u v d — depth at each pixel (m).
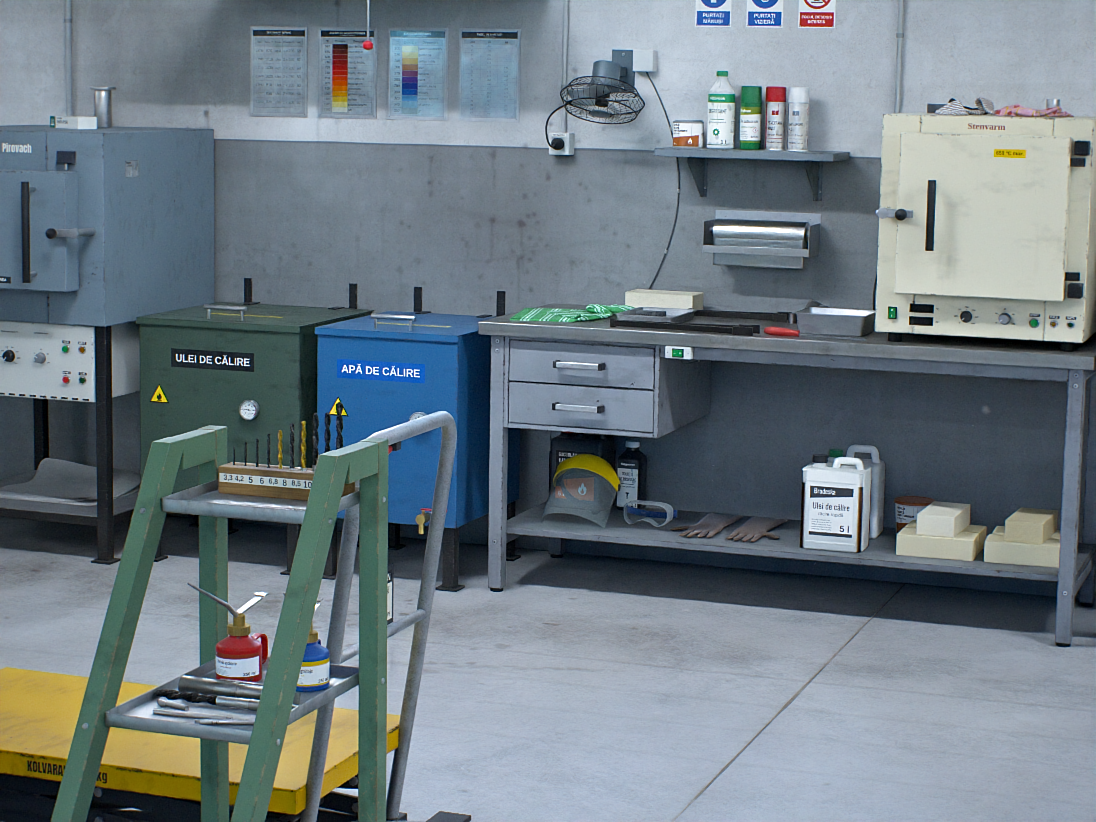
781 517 7.476
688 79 7.393
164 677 6.079
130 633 3.519
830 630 6.728
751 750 5.512
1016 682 6.175
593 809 5.048
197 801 4.100
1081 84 6.972
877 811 5.064
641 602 7.048
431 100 7.703
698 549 6.955
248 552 7.677
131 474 7.952
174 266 7.733
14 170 7.299
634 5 7.423
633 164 7.493
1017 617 6.928
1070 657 6.453
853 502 6.836
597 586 7.258
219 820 3.839
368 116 7.790
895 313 6.628
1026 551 6.715
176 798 4.107
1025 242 6.417
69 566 7.410
